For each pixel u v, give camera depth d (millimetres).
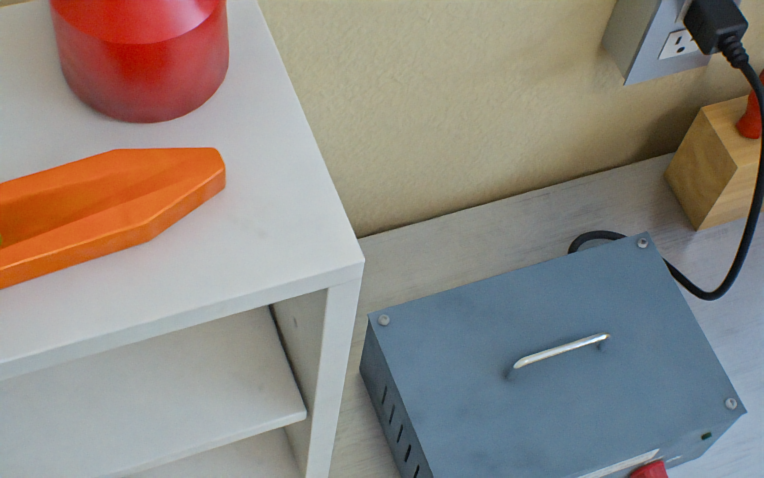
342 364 569
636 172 959
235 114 510
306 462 685
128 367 620
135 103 487
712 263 921
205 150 479
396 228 904
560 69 852
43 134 493
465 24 759
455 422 732
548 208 930
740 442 844
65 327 449
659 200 947
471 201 982
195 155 477
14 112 497
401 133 846
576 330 776
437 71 794
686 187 930
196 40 469
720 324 893
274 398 620
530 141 930
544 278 794
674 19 767
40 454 590
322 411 616
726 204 907
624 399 754
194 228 478
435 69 791
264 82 521
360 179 881
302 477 718
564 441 734
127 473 598
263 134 506
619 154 1012
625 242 817
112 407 607
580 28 815
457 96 831
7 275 446
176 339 631
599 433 739
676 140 1031
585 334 775
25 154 487
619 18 801
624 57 809
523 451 727
